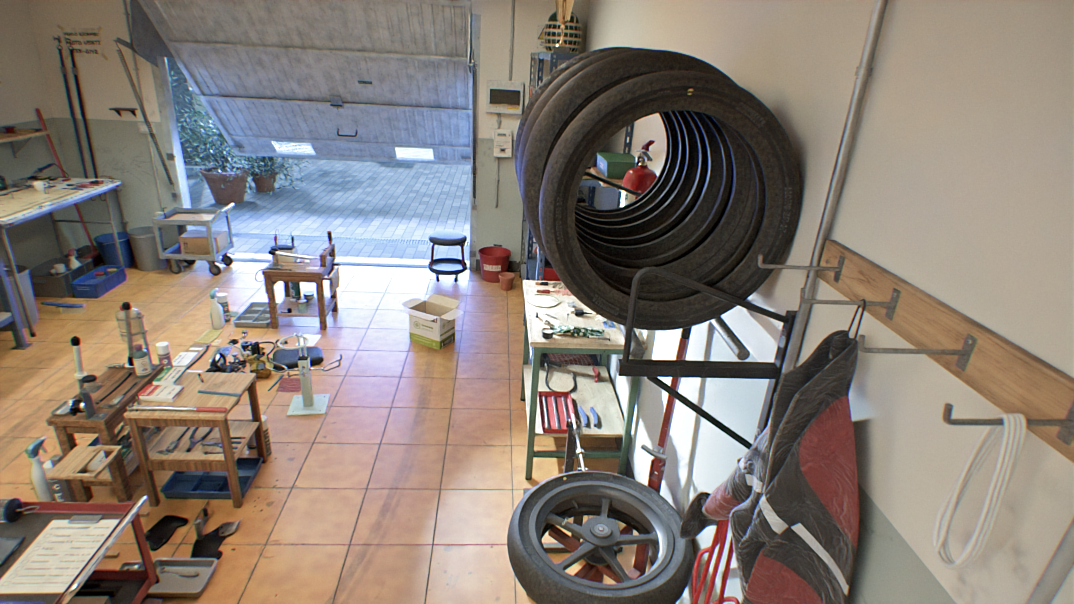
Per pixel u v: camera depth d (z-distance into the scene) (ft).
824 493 3.437
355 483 8.874
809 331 4.118
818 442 3.389
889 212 3.306
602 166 8.999
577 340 8.349
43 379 10.844
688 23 6.989
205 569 7.225
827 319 3.899
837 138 3.840
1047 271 2.326
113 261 15.916
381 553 7.679
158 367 8.836
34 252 14.735
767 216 4.282
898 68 3.255
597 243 5.451
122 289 14.841
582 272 4.334
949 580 2.771
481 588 7.281
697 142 5.743
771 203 4.240
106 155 15.705
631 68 4.196
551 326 8.659
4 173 13.699
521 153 5.093
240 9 14.266
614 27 11.580
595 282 4.388
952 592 2.749
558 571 5.580
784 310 4.485
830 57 3.942
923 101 3.054
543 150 4.381
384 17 14.556
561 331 8.466
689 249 5.171
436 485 8.956
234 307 14.296
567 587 5.381
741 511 3.940
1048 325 2.315
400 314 14.550
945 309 2.778
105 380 8.408
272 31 14.918
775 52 4.744
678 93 3.839
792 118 4.443
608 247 5.473
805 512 3.565
